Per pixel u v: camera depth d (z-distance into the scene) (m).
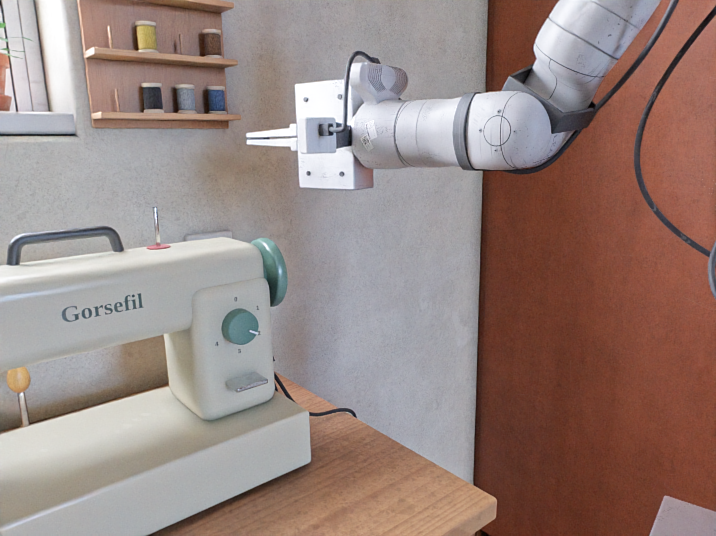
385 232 1.184
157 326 0.574
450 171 1.284
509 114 0.476
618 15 0.434
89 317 0.529
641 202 1.074
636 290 1.108
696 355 1.040
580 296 1.204
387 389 1.265
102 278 0.533
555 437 1.309
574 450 1.275
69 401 0.829
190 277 0.588
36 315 0.500
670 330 1.069
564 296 1.234
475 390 1.484
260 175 0.972
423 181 1.233
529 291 1.303
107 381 0.860
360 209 1.130
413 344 1.297
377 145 0.582
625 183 1.092
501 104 0.482
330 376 1.149
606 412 1.199
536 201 1.251
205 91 0.878
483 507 0.595
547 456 1.335
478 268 1.408
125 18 0.787
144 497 0.540
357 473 0.658
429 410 1.373
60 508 0.491
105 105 0.789
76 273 0.523
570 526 1.315
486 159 0.502
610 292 1.150
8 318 0.486
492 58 1.288
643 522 1.172
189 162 0.888
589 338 1.203
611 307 1.153
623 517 1.206
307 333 1.093
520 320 1.335
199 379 0.611
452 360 1.400
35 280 0.501
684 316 1.045
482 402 1.469
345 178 0.635
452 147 0.528
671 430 1.097
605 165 1.117
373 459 0.686
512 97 0.481
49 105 0.883
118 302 0.544
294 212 1.029
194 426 0.623
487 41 1.291
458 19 1.222
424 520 0.574
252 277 0.635
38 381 0.797
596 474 1.240
